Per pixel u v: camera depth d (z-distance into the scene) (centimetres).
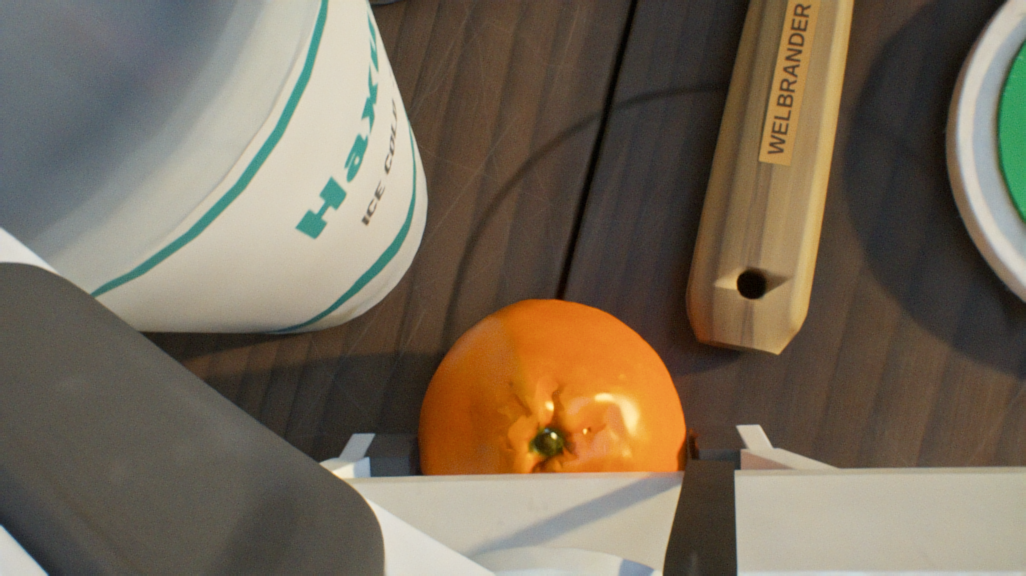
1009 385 23.9
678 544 11.9
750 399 24.4
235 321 18.3
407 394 25.2
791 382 24.4
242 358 25.7
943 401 24.0
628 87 25.7
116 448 5.7
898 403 24.1
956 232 24.5
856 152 25.0
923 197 24.7
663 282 25.0
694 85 25.6
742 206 23.5
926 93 25.0
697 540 12.1
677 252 25.0
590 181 27.4
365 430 25.2
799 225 23.4
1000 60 24.1
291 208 14.2
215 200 11.8
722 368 24.6
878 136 25.0
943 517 15.3
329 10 12.5
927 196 24.7
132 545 5.1
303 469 6.6
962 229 24.5
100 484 5.3
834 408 24.2
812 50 23.9
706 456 20.7
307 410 25.4
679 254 25.0
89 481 5.3
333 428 25.3
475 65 26.2
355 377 25.4
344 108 14.4
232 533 5.9
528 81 26.0
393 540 6.8
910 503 15.7
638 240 25.2
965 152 23.9
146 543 5.2
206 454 6.3
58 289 6.4
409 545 6.8
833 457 24.1
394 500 16.6
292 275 17.0
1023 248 23.5
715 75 25.5
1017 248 23.5
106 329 6.5
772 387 24.4
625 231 25.2
